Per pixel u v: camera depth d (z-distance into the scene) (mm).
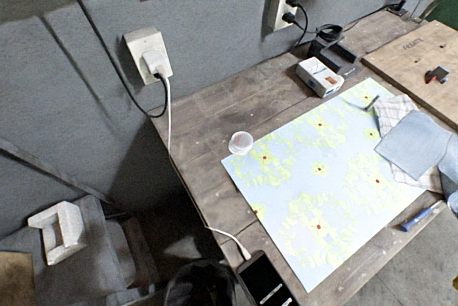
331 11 767
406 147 560
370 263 437
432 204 499
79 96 495
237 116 627
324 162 549
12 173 552
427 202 502
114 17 414
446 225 1234
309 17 726
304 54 774
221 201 499
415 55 747
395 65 720
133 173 857
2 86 400
